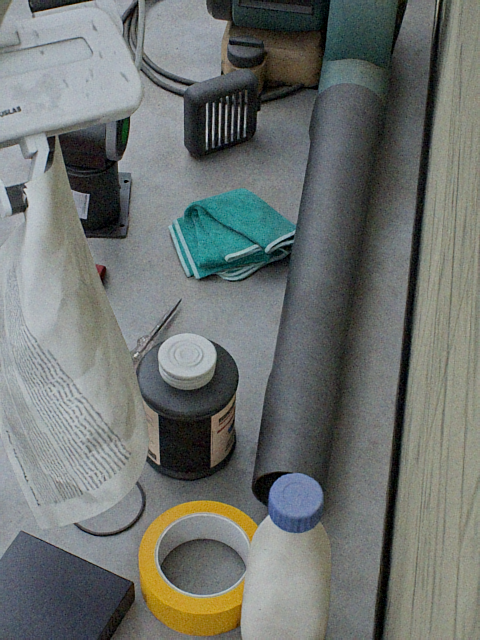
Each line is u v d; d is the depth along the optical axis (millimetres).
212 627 1026
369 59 1415
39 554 1049
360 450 1166
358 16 1375
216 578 1073
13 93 815
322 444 1084
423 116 1491
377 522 1115
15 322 870
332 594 1066
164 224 1356
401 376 1365
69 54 833
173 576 1073
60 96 826
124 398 901
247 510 1119
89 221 1329
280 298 1290
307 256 1223
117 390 892
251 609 873
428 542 755
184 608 1011
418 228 1451
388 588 1077
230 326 1262
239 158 1431
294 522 856
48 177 829
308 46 1489
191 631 1031
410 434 1070
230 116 1402
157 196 1385
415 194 1400
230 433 1128
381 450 1167
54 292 841
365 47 1400
